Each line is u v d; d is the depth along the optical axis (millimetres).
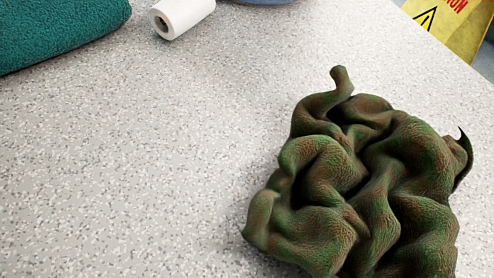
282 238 332
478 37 1537
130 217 353
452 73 500
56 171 370
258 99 444
